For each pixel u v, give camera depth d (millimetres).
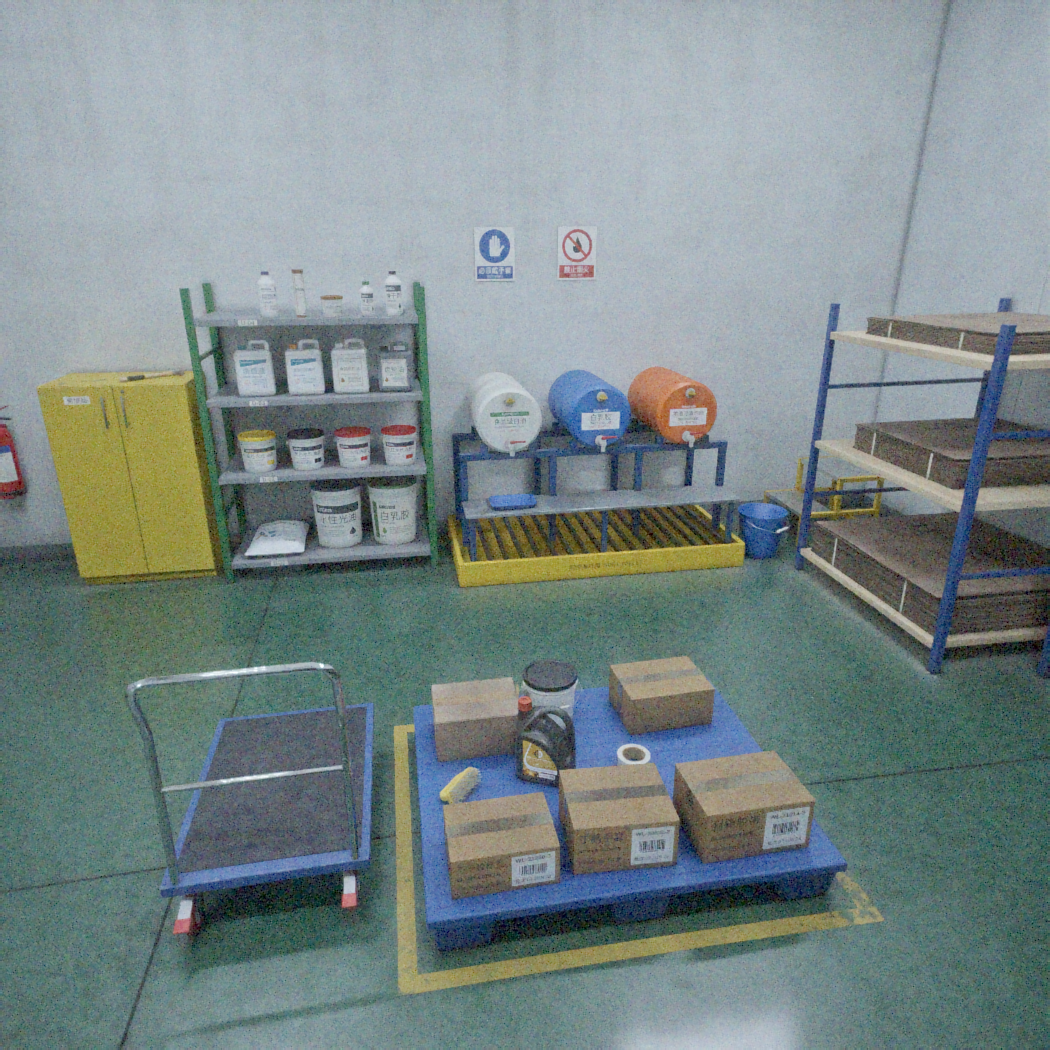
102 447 4040
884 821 2536
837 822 2530
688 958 2056
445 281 4499
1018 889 2284
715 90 4399
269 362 4037
